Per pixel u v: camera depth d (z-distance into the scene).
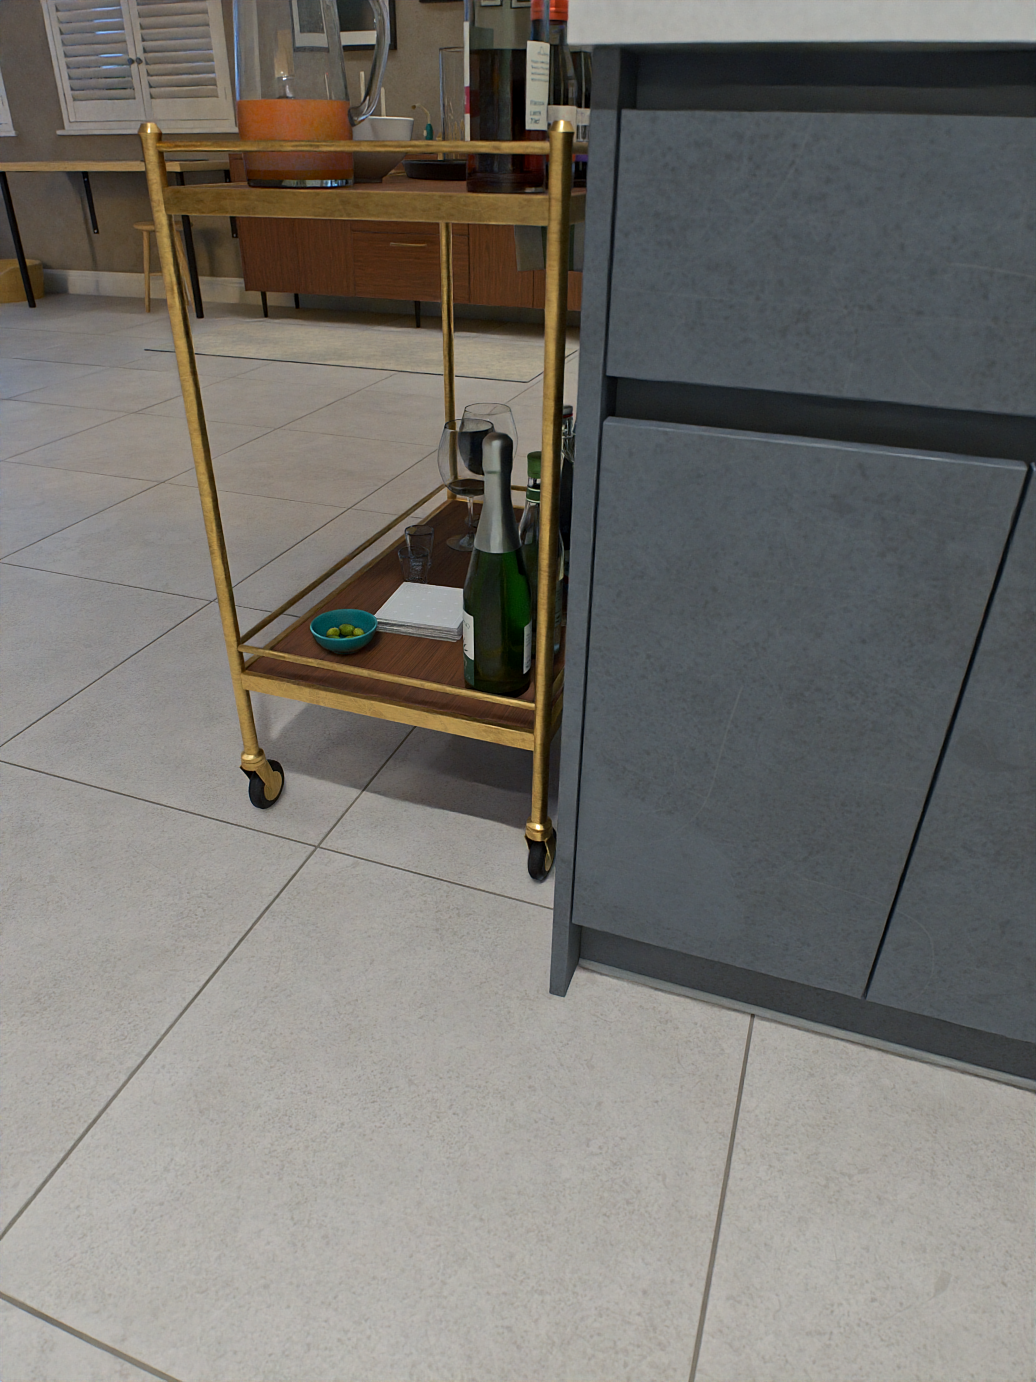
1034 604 0.640
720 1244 0.793
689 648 0.752
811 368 0.614
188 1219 0.806
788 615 0.708
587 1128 0.888
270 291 4.817
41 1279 0.759
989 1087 0.928
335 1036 0.978
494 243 4.307
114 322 4.825
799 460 0.647
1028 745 0.693
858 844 0.790
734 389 0.683
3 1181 0.832
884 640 0.691
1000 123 0.514
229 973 1.050
